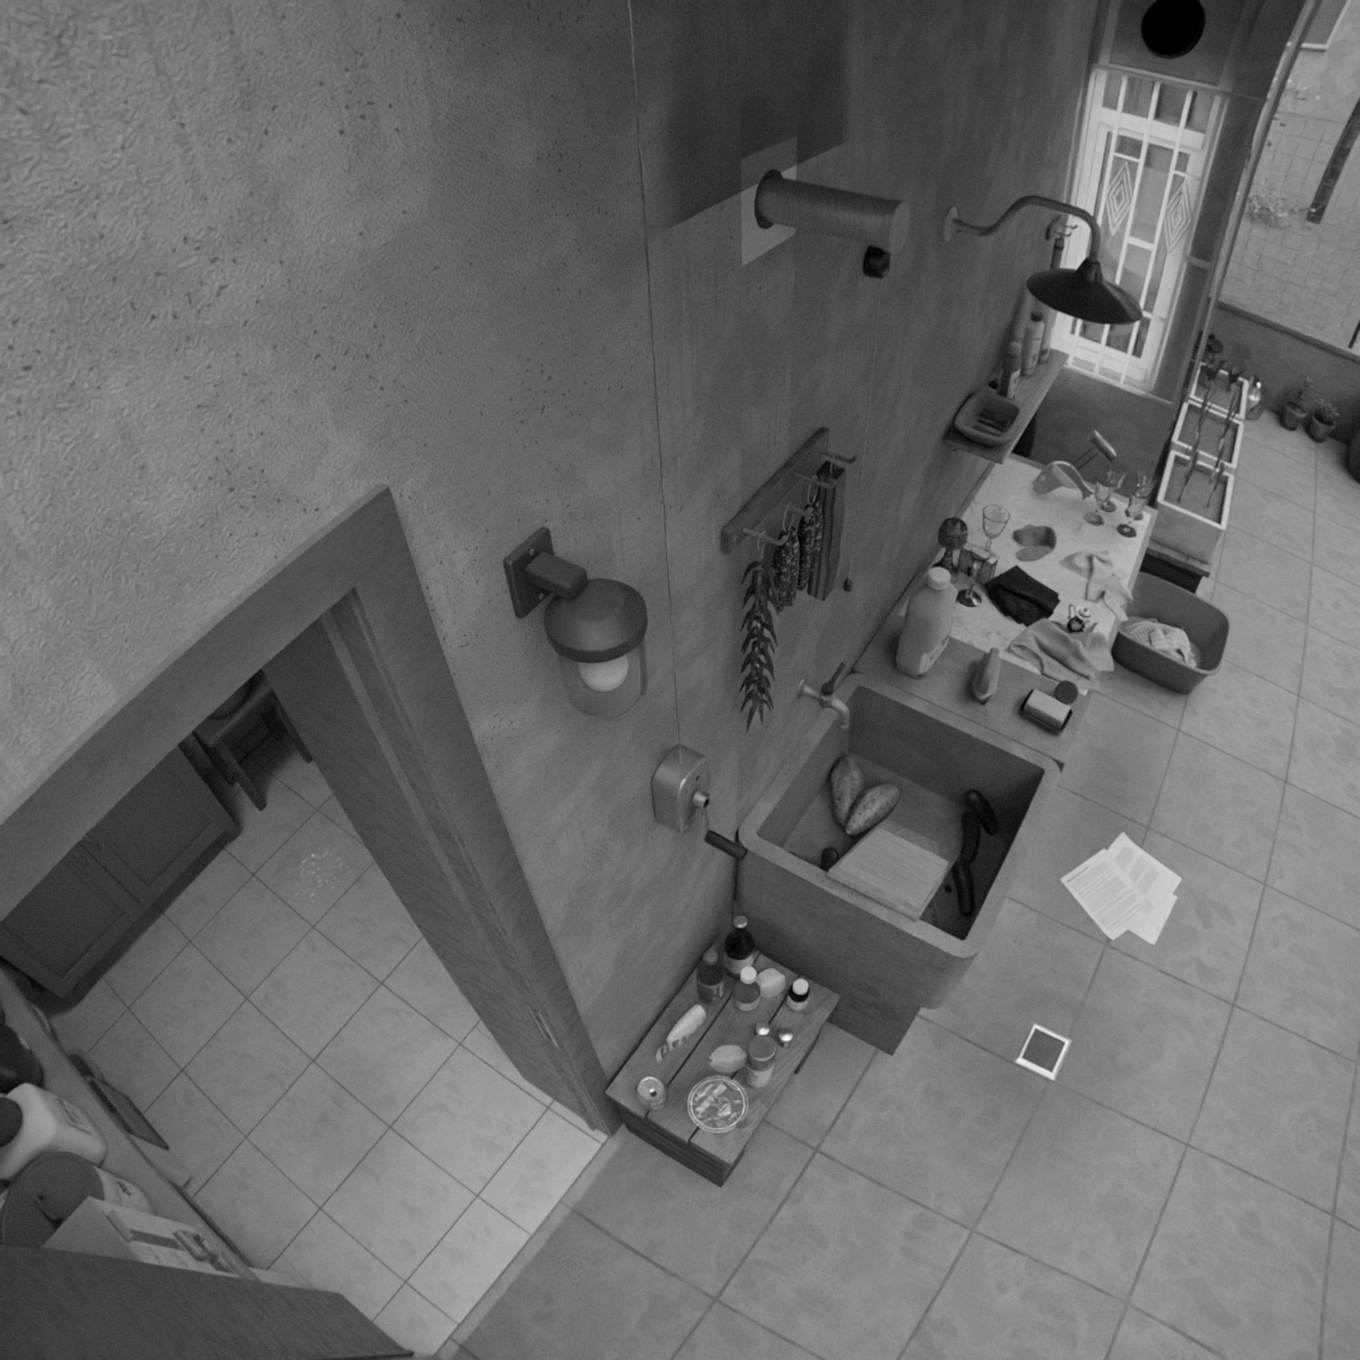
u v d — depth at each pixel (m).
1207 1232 1.881
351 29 0.458
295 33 0.430
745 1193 2.119
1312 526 3.828
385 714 0.845
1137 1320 1.761
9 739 0.472
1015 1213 2.006
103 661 0.520
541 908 1.271
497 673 0.937
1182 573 3.274
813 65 0.930
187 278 0.459
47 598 0.465
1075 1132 2.138
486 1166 2.187
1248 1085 2.141
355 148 0.513
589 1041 1.697
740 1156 2.119
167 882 2.671
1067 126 2.159
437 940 1.543
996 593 2.398
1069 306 1.449
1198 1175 1.991
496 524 0.833
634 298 0.859
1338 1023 2.217
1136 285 3.820
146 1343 0.978
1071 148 2.300
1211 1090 2.152
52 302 0.391
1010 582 2.396
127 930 2.599
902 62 1.120
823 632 1.920
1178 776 2.910
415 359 0.656
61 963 2.350
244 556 0.595
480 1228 2.067
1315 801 2.777
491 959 1.301
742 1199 2.108
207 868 2.840
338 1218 2.069
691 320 0.966
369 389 0.630
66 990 2.392
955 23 1.219
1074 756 3.001
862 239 0.937
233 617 0.596
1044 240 2.388
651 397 0.966
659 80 0.728
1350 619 3.384
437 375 0.684
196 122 0.410
